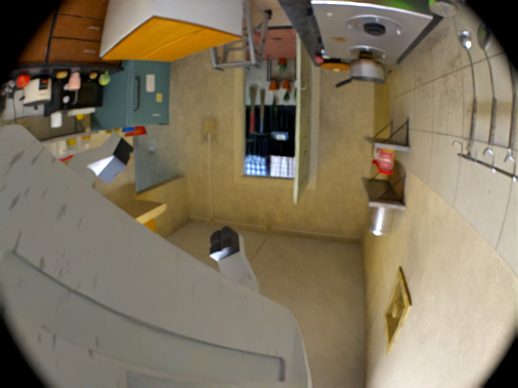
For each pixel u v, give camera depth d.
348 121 2.939
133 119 1.800
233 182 3.607
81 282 0.058
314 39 1.145
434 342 0.591
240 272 0.163
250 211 3.662
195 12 1.022
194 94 3.384
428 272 0.813
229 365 0.097
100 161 0.095
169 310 0.084
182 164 3.761
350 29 0.710
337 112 2.945
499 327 0.290
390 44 0.785
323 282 2.545
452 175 0.669
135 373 0.058
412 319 0.862
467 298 0.474
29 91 0.980
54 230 0.056
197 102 3.408
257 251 3.165
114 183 2.413
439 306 0.641
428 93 0.865
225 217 3.807
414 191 1.141
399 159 1.469
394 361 0.909
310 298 2.302
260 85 5.060
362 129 2.917
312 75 2.918
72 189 0.068
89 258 0.065
